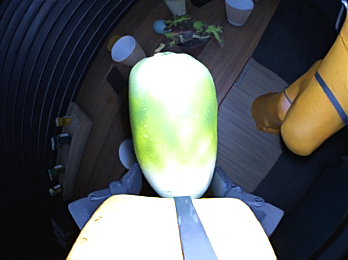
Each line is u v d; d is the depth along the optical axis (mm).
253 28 352
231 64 391
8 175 293
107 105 524
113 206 64
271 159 495
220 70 403
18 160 389
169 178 111
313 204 741
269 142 495
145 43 465
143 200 75
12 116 292
